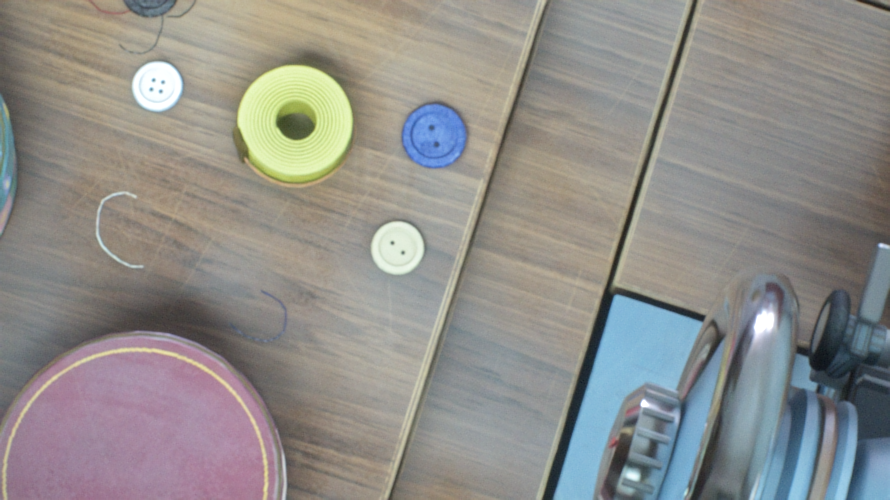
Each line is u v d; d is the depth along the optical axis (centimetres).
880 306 76.2
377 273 88.2
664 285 90.8
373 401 87.1
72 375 82.1
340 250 88.3
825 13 93.7
